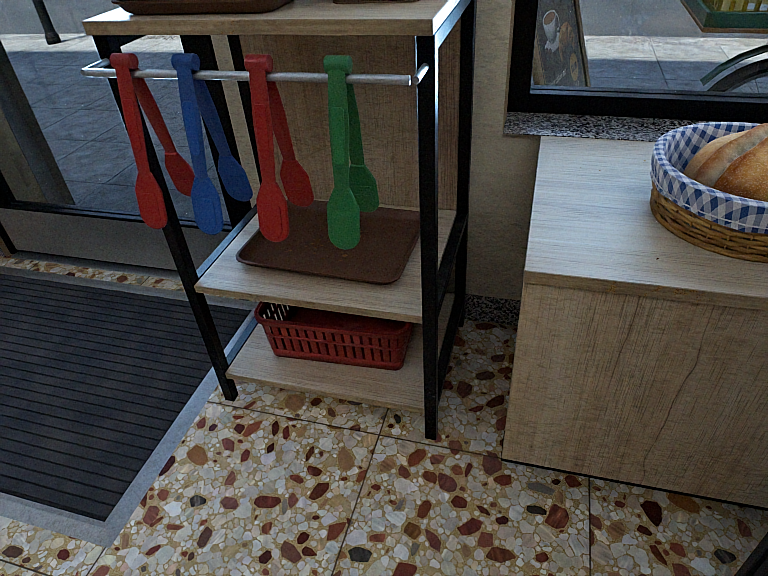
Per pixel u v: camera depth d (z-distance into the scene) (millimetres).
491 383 1315
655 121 1134
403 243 1165
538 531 1022
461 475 1125
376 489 1111
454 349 1413
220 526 1066
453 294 1433
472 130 1167
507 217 1274
